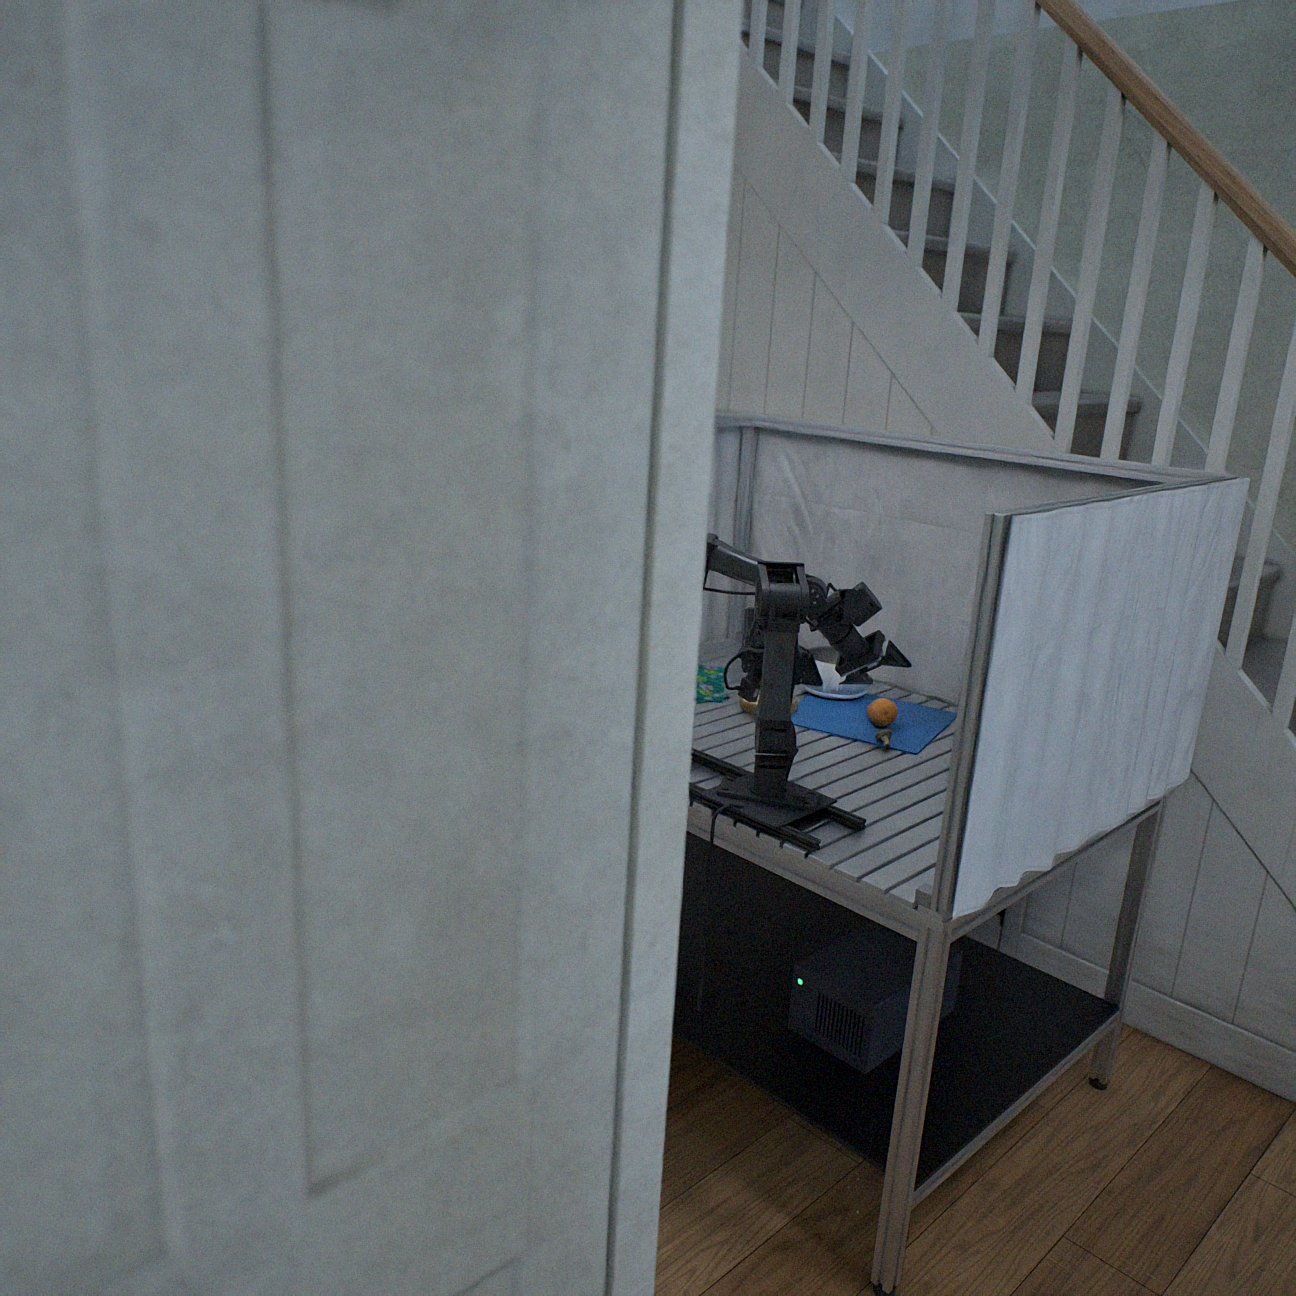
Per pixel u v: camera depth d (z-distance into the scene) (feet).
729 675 9.660
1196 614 7.249
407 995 3.039
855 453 9.544
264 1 2.192
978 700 5.541
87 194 2.058
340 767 2.723
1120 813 7.066
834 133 11.991
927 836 6.798
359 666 2.686
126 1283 2.681
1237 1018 8.865
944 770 7.857
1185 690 7.483
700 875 10.039
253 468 2.379
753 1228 7.155
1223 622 10.015
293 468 2.473
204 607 2.381
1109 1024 8.386
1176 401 8.428
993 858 5.947
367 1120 3.052
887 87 9.668
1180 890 9.020
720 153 3.244
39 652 2.191
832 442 9.667
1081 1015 8.271
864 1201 7.425
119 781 2.381
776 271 10.820
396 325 2.533
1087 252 8.703
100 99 2.020
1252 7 10.190
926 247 10.840
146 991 2.536
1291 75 10.063
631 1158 4.071
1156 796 7.551
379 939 2.928
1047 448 9.184
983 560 5.382
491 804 3.076
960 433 9.713
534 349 2.824
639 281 2.960
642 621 3.483
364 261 2.445
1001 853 6.133
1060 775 6.285
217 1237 2.799
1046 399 10.197
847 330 10.365
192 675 2.399
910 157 12.699
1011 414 9.356
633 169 2.857
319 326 2.420
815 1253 6.989
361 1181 3.076
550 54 2.633
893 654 7.451
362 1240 3.131
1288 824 8.348
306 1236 2.991
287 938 2.723
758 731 6.923
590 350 2.906
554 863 3.278
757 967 8.660
